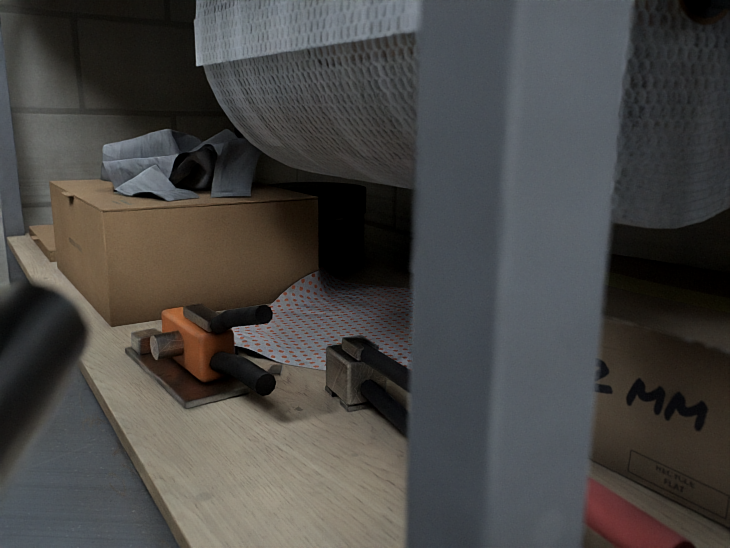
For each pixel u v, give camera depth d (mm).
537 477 190
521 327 175
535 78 161
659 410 523
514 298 171
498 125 163
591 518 386
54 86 1670
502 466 182
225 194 1037
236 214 992
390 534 478
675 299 608
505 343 173
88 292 1036
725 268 808
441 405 196
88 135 1730
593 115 173
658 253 880
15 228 1581
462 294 182
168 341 733
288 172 1790
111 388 724
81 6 1667
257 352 808
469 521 191
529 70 159
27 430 110
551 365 184
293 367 787
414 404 208
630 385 542
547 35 160
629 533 363
